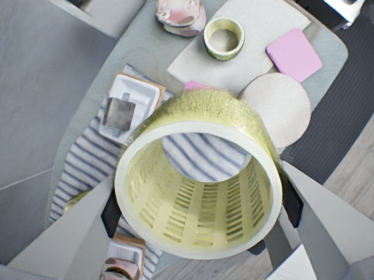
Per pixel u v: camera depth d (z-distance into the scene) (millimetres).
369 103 1164
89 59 652
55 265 55
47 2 372
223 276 1454
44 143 710
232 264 1432
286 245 706
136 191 100
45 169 821
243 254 1410
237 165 430
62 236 67
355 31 1115
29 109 539
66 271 53
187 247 97
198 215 118
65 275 52
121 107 377
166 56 421
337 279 51
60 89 617
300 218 81
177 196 128
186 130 73
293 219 84
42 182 858
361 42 1119
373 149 1201
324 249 61
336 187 1268
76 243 64
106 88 446
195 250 96
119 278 374
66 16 449
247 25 391
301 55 378
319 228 66
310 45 373
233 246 91
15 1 300
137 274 422
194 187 142
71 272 55
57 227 71
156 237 96
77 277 58
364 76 1147
